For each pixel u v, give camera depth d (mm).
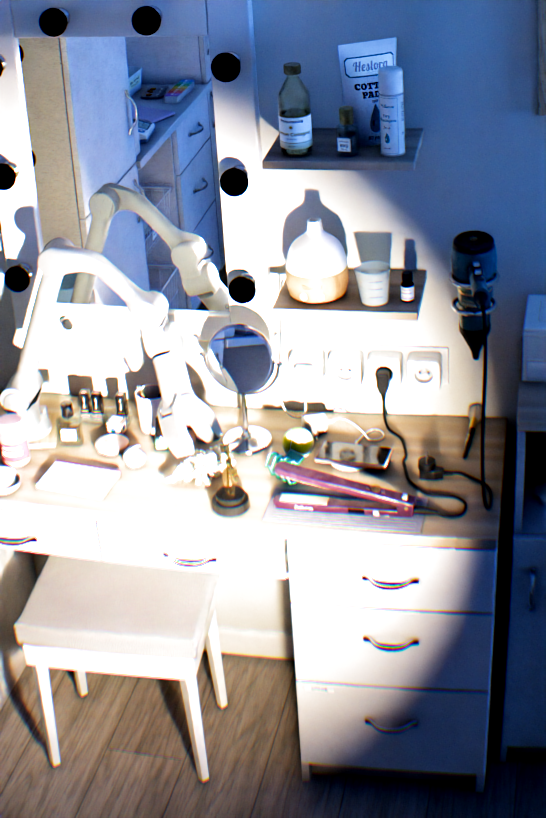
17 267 2709
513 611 2337
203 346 2744
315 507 2323
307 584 2311
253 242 2611
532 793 2367
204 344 2742
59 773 2537
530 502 2405
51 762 2564
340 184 2573
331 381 2635
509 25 2410
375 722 2369
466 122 2478
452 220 2536
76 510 2387
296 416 2663
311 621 2333
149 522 2353
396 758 2385
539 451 2531
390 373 2593
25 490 2460
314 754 2430
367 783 2459
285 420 2683
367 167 2334
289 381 2716
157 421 2581
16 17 2609
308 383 2615
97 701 2785
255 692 2793
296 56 2527
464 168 2502
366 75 2391
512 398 2604
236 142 2563
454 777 2425
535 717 2396
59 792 2476
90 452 2598
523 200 2490
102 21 2566
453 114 2480
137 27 2479
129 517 2361
